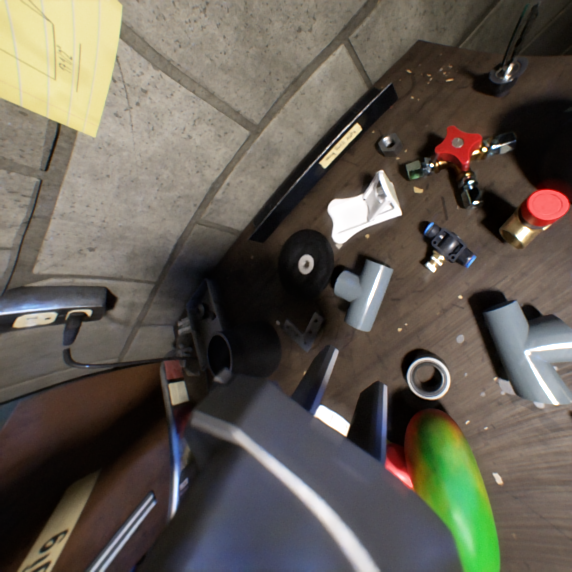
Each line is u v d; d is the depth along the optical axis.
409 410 0.219
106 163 0.231
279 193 0.412
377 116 0.318
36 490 0.407
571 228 0.170
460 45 0.367
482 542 0.118
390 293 0.264
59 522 0.402
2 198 0.213
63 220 0.248
